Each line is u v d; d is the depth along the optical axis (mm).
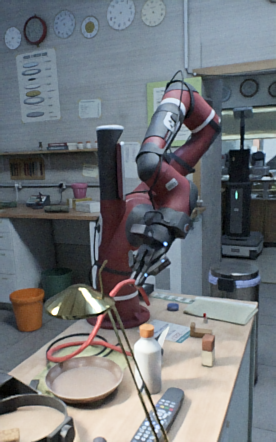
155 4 2980
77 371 952
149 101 3130
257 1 2709
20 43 3510
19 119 3673
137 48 3102
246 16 2754
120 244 1180
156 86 3085
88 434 748
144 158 1066
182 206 1068
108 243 1205
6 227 3188
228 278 2023
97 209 3038
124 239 1176
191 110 1300
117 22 3123
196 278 3079
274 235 5237
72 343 1091
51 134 3567
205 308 1313
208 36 2878
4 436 712
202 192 3161
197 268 3094
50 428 769
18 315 2952
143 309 1296
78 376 931
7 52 3582
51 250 3730
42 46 3429
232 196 4672
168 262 999
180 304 1382
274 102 7234
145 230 978
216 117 1353
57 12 3311
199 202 3050
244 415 1315
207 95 3164
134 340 1124
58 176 3626
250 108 4577
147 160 1058
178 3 2915
